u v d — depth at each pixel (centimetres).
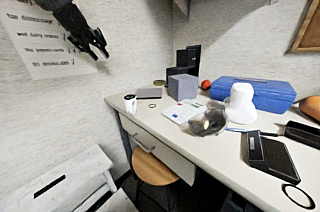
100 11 46.6
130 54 61.9
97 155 52.1
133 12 56.6
